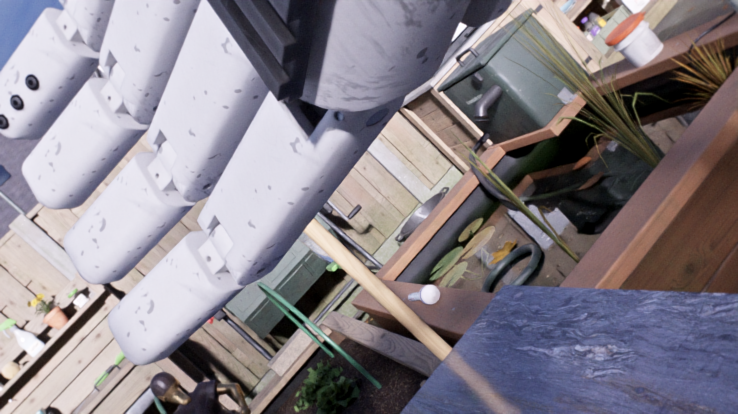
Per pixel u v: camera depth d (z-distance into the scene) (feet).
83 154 0.475
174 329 0.448
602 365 2.243
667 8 13.900
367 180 14.414
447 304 5.539
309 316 13.923
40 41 0.488
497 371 2.753
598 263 4.113
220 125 0.393
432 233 7.911
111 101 0.469
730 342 1.874
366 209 14.350
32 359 12.039
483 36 12.867
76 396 12.582
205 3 0.361
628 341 2.232
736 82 4.523
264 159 0.362
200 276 0.430
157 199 0.445
